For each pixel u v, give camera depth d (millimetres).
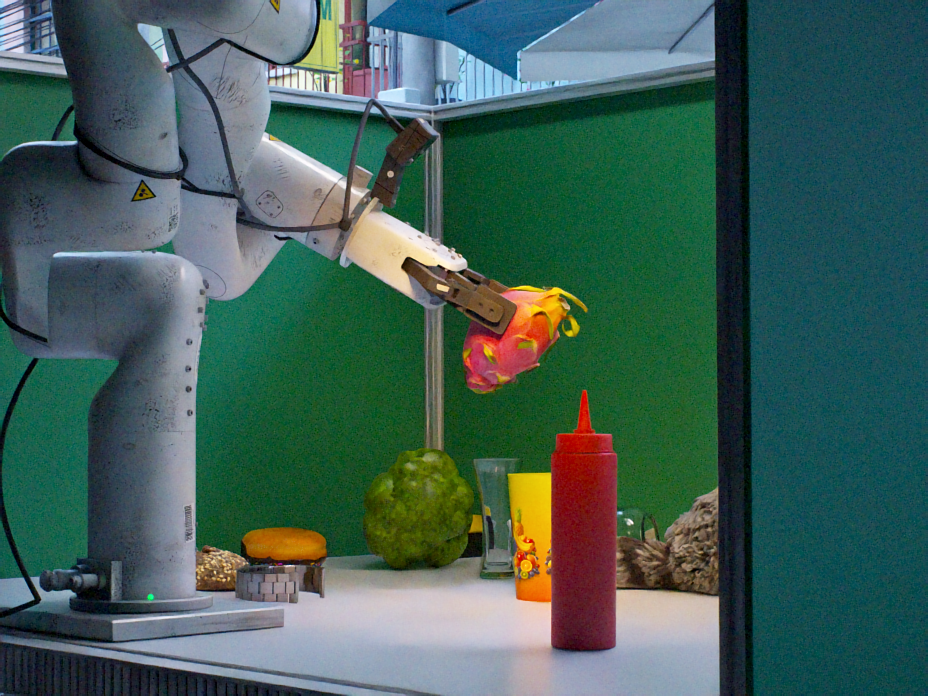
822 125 1249
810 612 1229
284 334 2645
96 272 1802
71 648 1694
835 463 1249
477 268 2759
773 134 1217
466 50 5026
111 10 1703
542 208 2671
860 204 1273
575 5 5103
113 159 1718
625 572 2191
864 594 1265
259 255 1971
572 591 1642
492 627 1818
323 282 2691
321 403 2684
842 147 1262
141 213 1746
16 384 2380
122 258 1815
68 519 2422
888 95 1296
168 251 2528
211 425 2564
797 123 1233
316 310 2682
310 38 1813
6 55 2360
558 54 5367
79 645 1717
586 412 1668
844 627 1251
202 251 1933
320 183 1921
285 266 2649
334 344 2701
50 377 2411
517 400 2698
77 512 2431
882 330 1285
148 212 1749
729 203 1217
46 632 1779
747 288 1200
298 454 2656
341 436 2705
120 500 1789
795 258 1228
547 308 1910
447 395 2798
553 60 5362
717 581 2106
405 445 2780
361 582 2296
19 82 2393
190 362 1819
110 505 1792
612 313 2576
